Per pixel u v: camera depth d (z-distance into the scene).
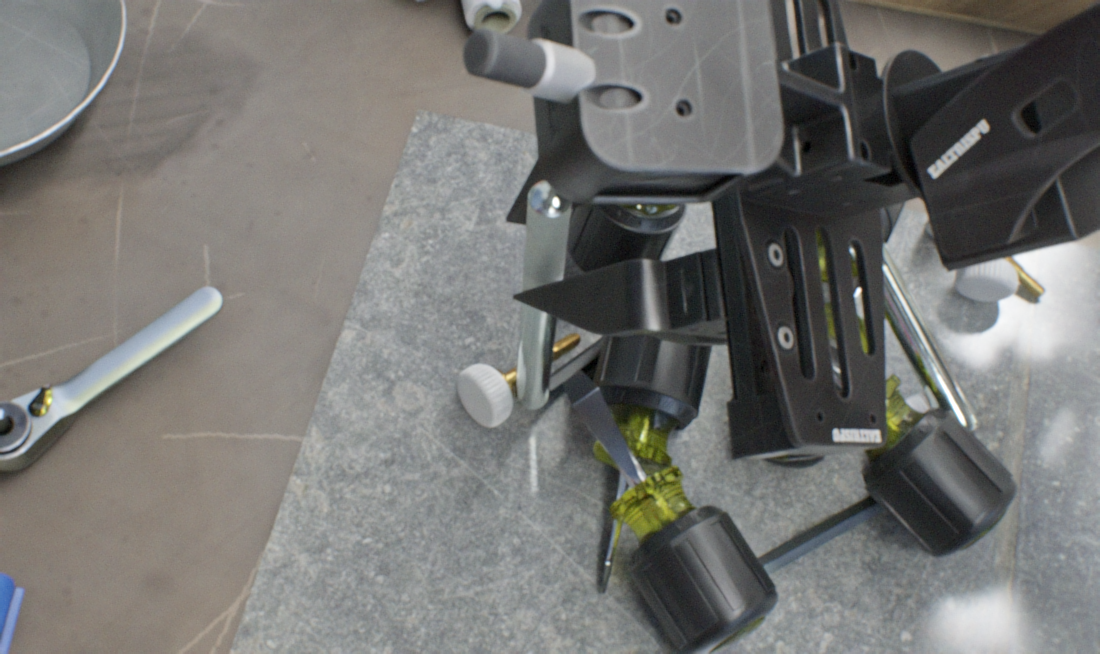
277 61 0.659
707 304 0.402
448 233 0.615
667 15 0.321
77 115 0.624
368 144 0.637
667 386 0.539
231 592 0.538
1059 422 0.578
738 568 0.504
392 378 0.581
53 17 0.655
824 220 0.401
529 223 0.455
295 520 0.551
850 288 0.404
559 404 0.577
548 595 0.539
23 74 0.639
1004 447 0.572
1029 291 0.607
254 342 0.589
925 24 0.677
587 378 0.542
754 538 0.552
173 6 0.673
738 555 0.508
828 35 0.425
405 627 0.532
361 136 0.639
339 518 0.552
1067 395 0.584
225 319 0.594
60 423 0.553
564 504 0.557
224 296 0.599
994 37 0.674
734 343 0.395
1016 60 0.333
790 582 0.544
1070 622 0.538
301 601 0.536
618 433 0.535
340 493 0.557
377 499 0.556
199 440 0.568
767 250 0.379
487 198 0.624
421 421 0.572
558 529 0.552
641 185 0.329
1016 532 0.555
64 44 0.647
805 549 0.540
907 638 0.534
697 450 0.569
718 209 0.402
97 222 0.615
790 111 0.350
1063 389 0.585
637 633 0.533
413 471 0.562
